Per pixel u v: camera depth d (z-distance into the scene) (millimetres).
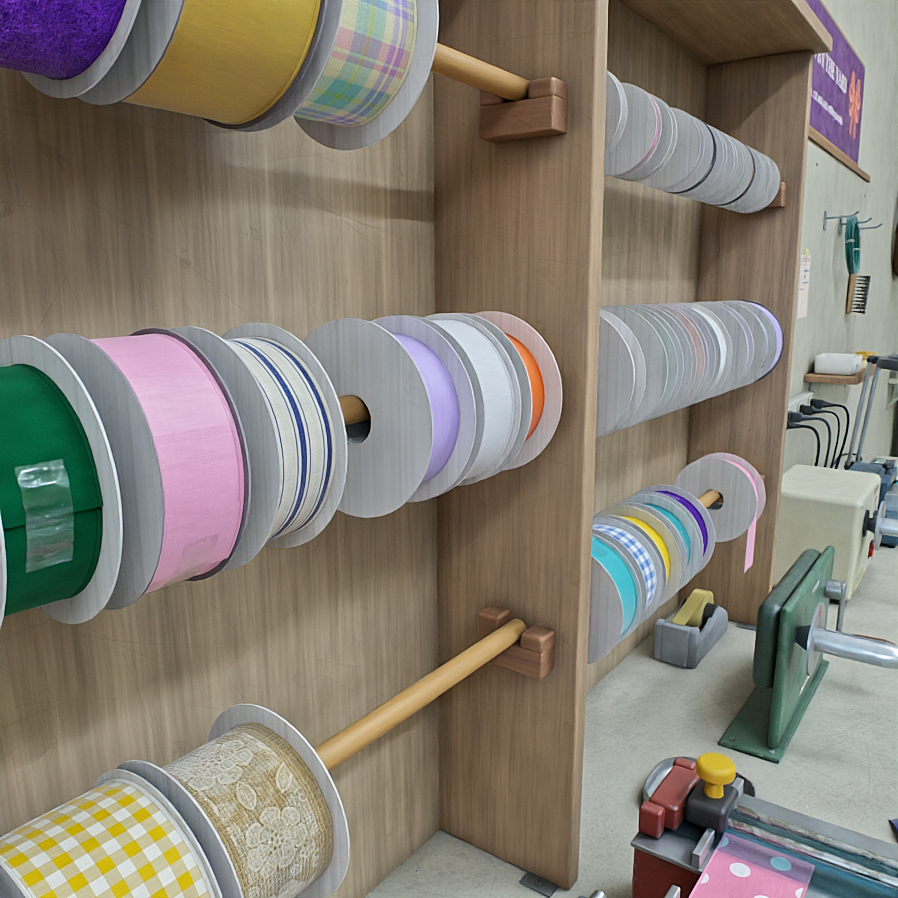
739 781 602
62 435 261
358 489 440
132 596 299
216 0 279
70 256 379
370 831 635
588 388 558
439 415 425
